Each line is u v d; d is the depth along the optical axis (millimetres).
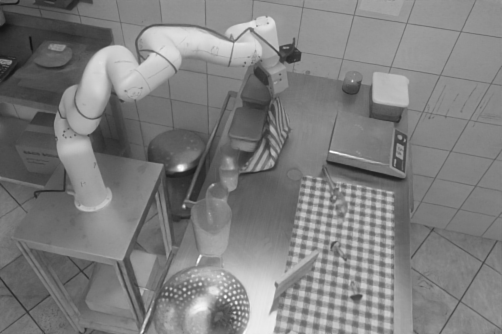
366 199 1469
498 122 1881
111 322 1919
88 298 1882
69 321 1923
